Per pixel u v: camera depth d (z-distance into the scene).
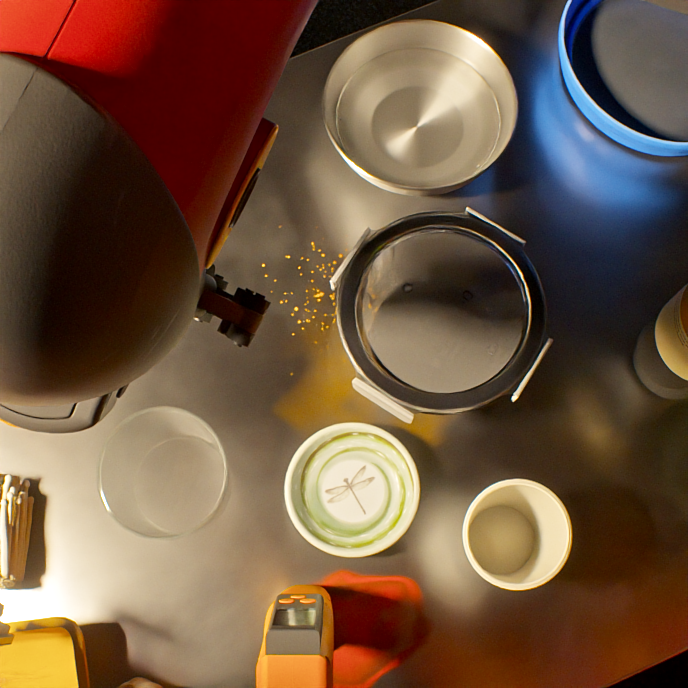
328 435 0.664
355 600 0.660
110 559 0.689
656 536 0.640
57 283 0.192
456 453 0.671
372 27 0.748
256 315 0.435
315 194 0.725
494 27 0.734
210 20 0.196
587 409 0.664
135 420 0.708
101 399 0.320
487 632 0.643
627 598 0.634
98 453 0.706
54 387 0.213
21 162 0.186
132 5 0.189
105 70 0.191
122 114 0.194
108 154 0.191
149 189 0.197
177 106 0.199
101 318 0.201
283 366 0.701
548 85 0.718
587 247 0.688
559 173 0.702
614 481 0.652
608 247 0.686
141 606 0.679
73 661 0.674
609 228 0.689
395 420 0.682
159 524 0.690
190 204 0.212
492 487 0.587
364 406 0.687
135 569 0.685
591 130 0.706
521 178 0.706
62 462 0.709
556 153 0.706
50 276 0.191
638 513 0.645
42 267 0.190
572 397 0.668
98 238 0.193
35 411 0.320
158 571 0.683
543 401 0.670
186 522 0.687
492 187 0.707
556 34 0.726
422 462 0.673
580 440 0.661
